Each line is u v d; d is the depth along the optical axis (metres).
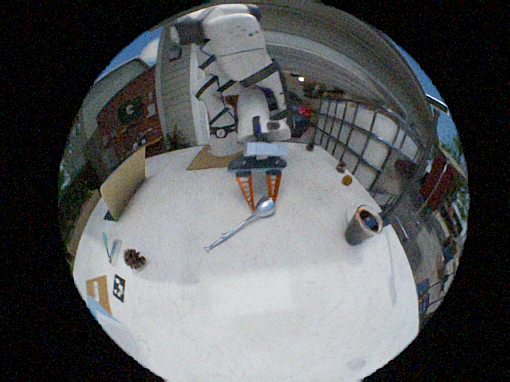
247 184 0.387
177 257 0.201
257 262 0.216
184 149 0.644
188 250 0.218
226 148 0.497
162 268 0.173
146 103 0.801
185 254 0.210
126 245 0.176
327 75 1.713
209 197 0.338
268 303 0.158
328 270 0.200
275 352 0.081
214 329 0.109
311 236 0.261
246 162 0.253
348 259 0.212
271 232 0.267
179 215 0.282
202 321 0.116
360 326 0.086
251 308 0.150
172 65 0.531
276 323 0.129
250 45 0.084
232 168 0.247
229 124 0.437
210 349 0.073
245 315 0.139
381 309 0.094
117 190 0.202
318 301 0.155
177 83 0.803
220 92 0.314
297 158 0.553
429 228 0.839
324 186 0.403
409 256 0.653
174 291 0.146
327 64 1.077
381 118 0.407
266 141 0.269
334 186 0.408
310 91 5.707
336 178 0.451
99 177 1.136
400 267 0.154
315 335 0.101
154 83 0.623
